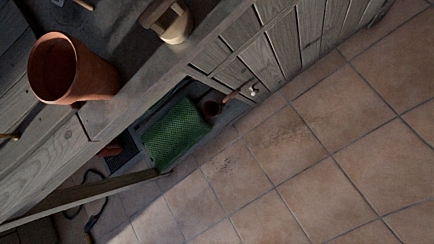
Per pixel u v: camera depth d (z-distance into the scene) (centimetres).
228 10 39.6
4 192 59.5
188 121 124.5
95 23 51.1
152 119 137.2
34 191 57.0
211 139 130.1
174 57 43.3
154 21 38.5
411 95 103.3
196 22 41.8
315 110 116.8
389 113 105.6
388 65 106.6
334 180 112.5
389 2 92.3
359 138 109.4
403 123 103.7
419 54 103.2
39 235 173.7
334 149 113.0
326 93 115.3
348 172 110.5
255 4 44.4
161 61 44.4
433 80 101.3
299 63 94.7
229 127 133.5
